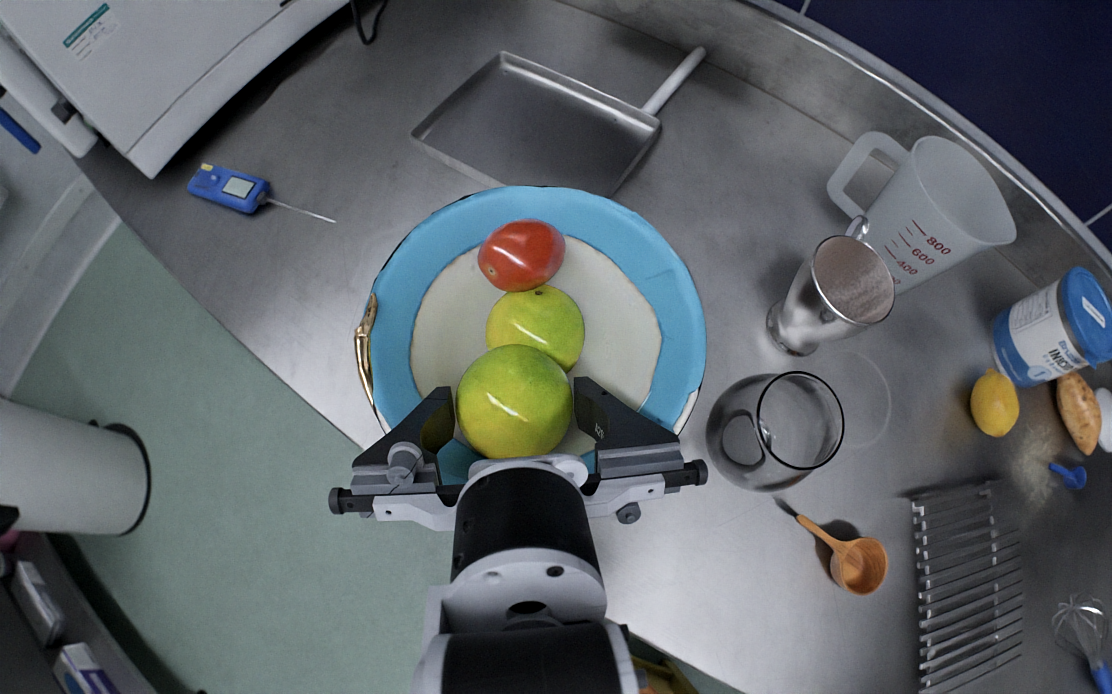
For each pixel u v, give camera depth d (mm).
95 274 1414
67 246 1311
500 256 312
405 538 1181
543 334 322
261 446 1241
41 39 228
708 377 405
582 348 355
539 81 508
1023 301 386
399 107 499
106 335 1333
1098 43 223
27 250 1128
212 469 1211
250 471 1216
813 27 443
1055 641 300
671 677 966
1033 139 356
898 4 355
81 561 1071
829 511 369
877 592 345
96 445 995
